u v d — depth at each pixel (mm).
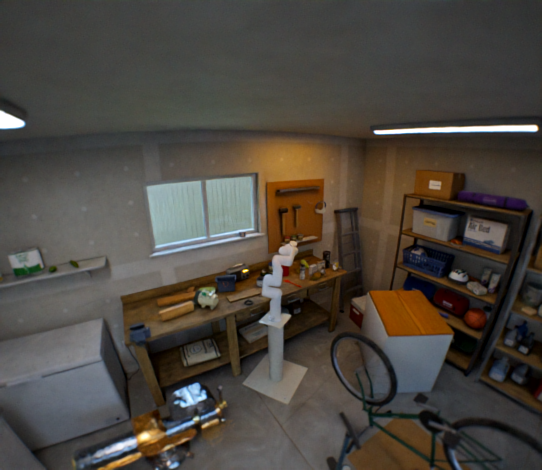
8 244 1614
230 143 2405
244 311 2295
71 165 1738
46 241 1769
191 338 2767
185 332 2705
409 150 2856
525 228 1927
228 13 403
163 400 2079
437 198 2323
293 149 2806
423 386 2095
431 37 456
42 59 473
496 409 1798
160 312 1988
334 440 1768
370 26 441
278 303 2117
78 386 1584
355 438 1222
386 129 1872
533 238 1601
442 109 1155
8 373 1349
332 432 1839
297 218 3020
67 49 453
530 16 319
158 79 747
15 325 1755
